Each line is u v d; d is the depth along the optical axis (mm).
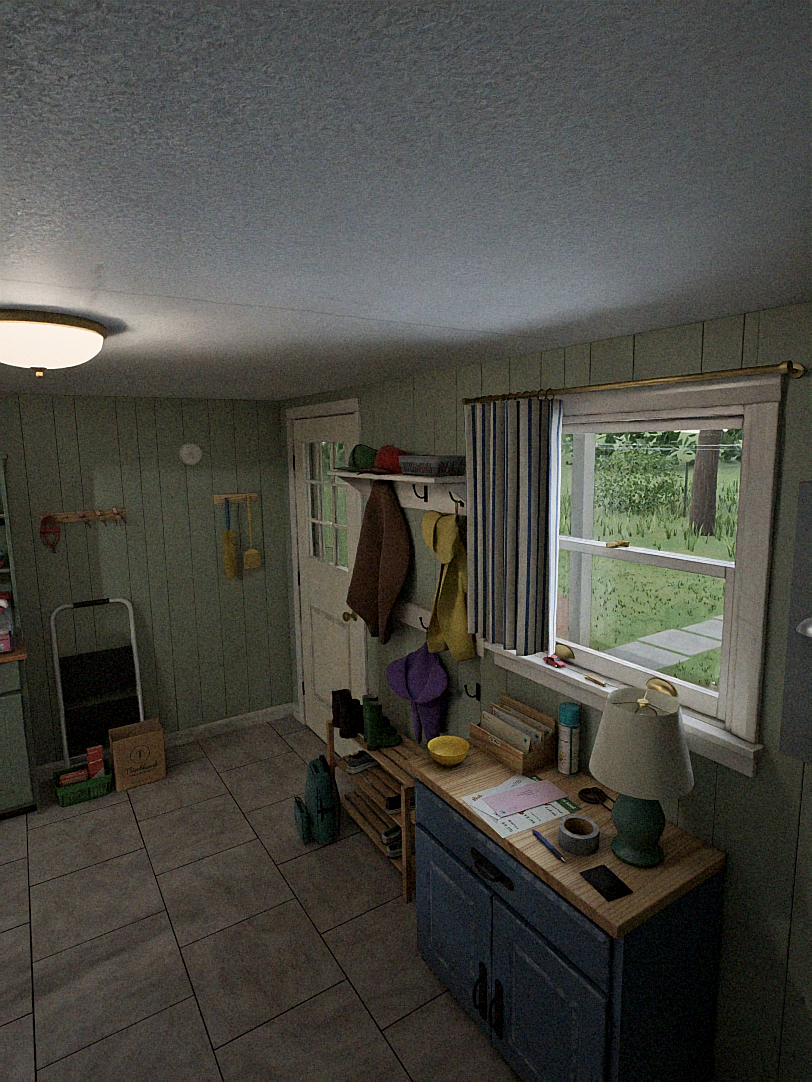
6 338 1296
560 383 1921
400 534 2694
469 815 1779
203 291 1155
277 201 736
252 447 3860
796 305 1333
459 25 431
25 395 3179
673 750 1444
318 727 3867
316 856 2757
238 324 1470
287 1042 1898
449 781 1929
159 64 470
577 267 1033
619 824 1542
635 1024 1434
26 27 426
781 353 1367
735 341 1451
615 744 1481
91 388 2964
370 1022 1960
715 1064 1673
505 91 513
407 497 2701
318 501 3568
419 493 2617
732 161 648
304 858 2745
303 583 3860
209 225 812
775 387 1370
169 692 3751
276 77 488
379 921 2375
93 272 1020
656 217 807
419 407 2592
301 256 950
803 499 1257
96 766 3235
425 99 523
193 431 3655
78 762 3505
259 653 4041
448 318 1436
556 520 1899
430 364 2260
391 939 2288
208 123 556
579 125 569
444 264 1004
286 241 880
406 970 2152
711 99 529
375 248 917
